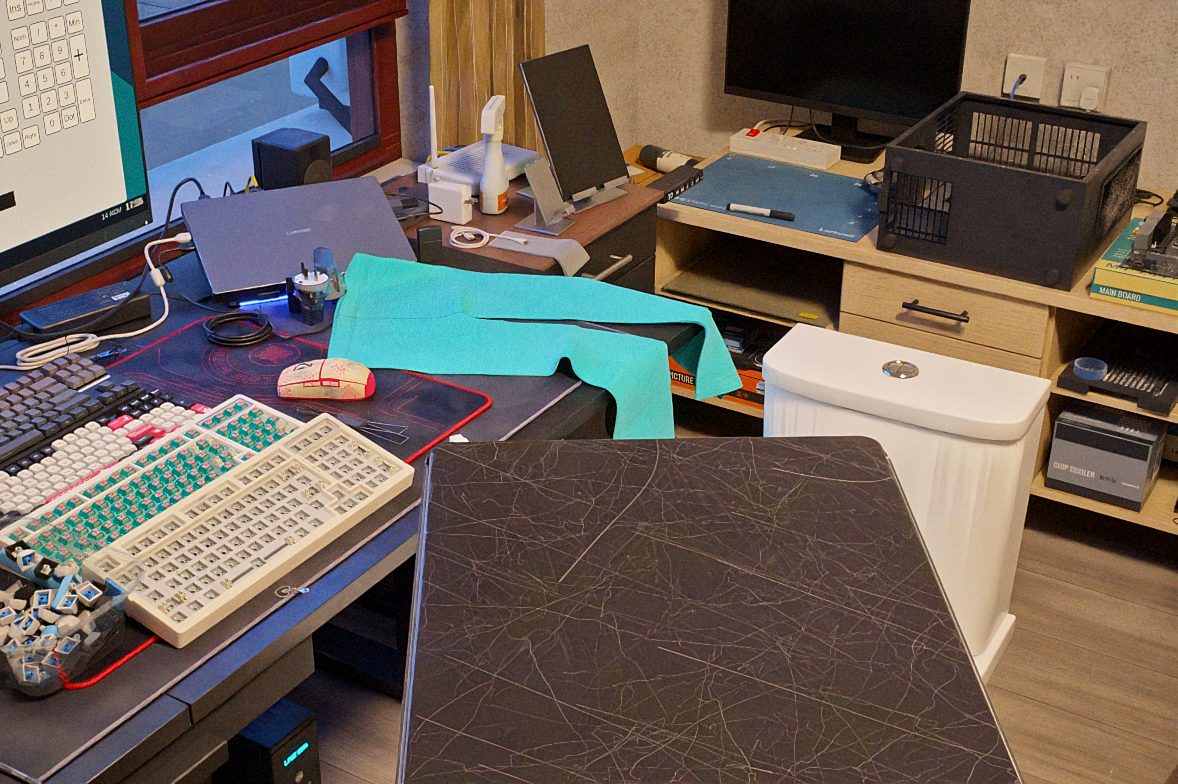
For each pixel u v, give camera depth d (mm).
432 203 2621
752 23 3547
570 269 2680
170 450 1924
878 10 3383
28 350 2236
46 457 1935
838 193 3330
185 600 1681
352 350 2242
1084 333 3196
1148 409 2920
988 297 2981
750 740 1061
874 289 3100
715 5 3753
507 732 1067
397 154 3318
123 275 2720
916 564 1245
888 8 3370
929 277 3014
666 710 1088
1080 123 3176
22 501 1842
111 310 2290
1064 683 2808
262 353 2243
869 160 3490
